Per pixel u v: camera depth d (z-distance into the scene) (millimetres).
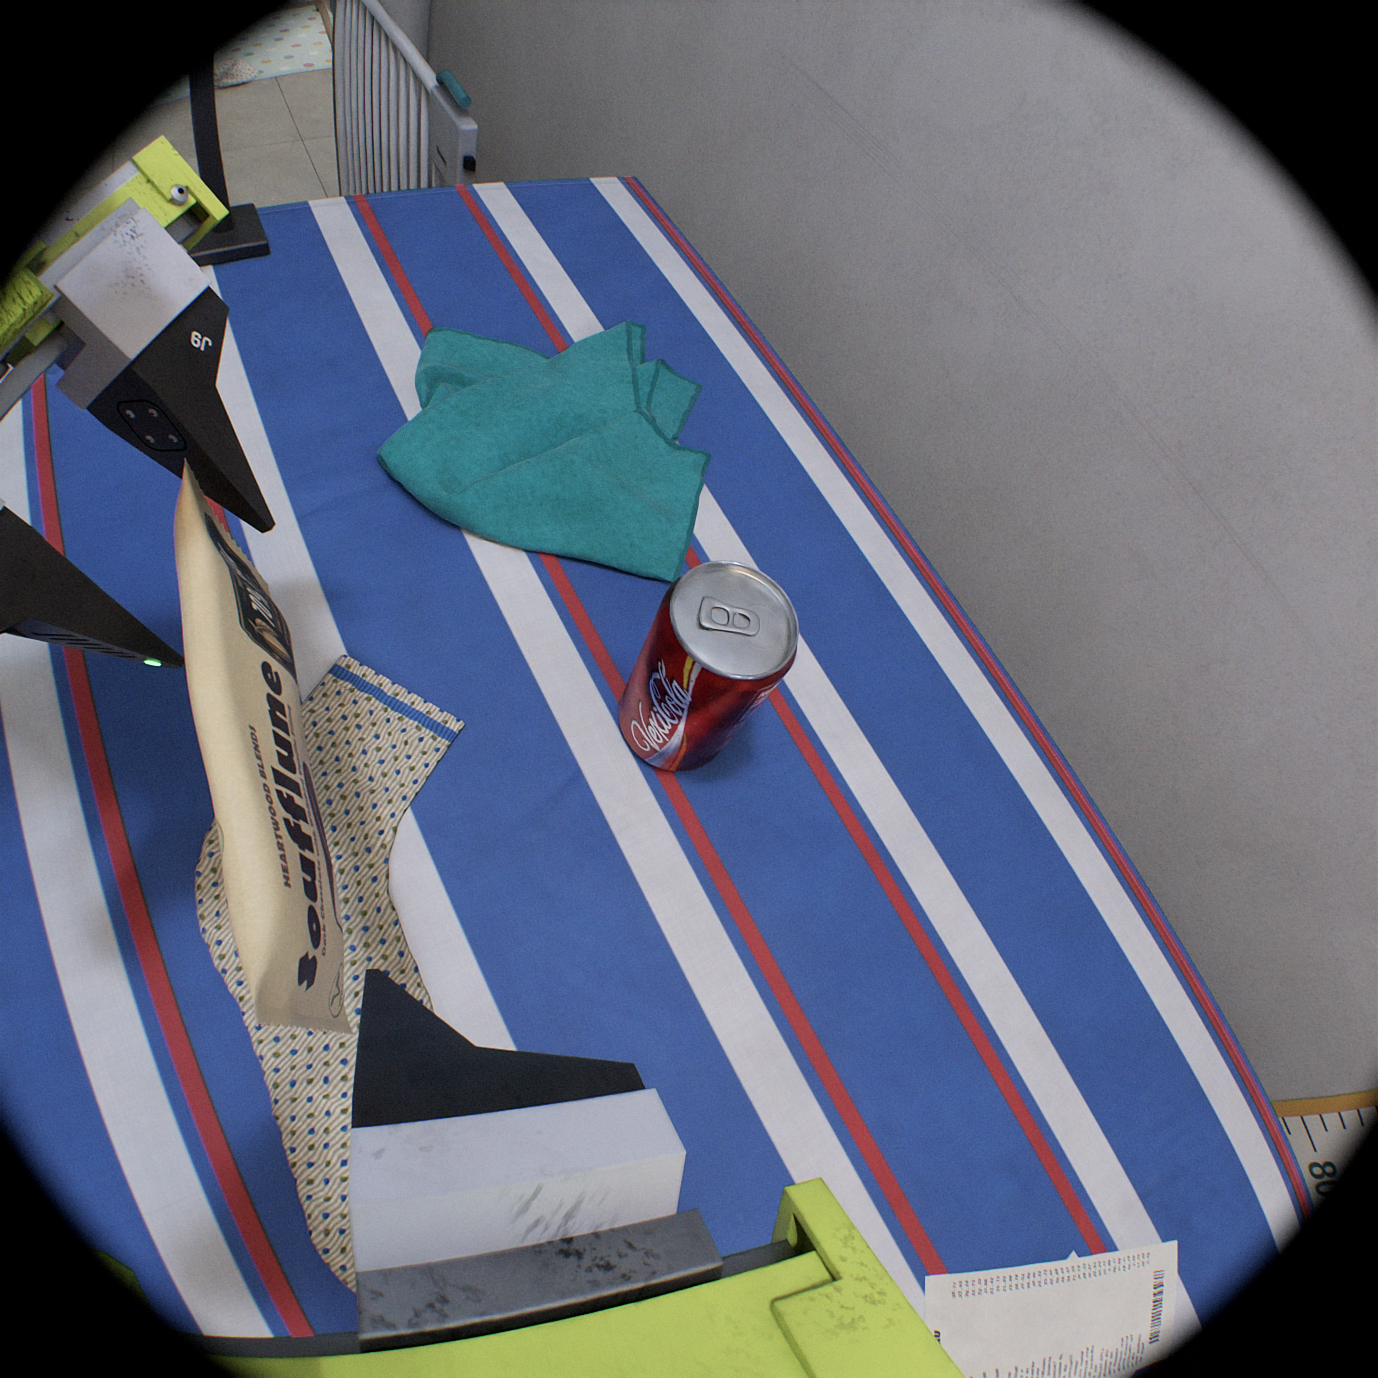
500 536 422
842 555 507
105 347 156
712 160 724
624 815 380
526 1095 87
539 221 584
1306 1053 485
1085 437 502
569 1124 80
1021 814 453
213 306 180
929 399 611
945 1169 345
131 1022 276
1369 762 399
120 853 303
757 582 326
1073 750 608
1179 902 559
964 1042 377
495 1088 87
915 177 535
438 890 338
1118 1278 339
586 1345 63
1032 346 511
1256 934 504
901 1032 370
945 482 629
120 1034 272
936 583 522
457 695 382
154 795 318
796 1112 339
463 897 340
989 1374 301
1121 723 558
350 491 418
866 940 387
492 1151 74
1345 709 405
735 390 552
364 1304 63
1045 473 542
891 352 627
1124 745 562
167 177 170
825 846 405
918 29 472
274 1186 267
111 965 283
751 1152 325
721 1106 331
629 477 468
